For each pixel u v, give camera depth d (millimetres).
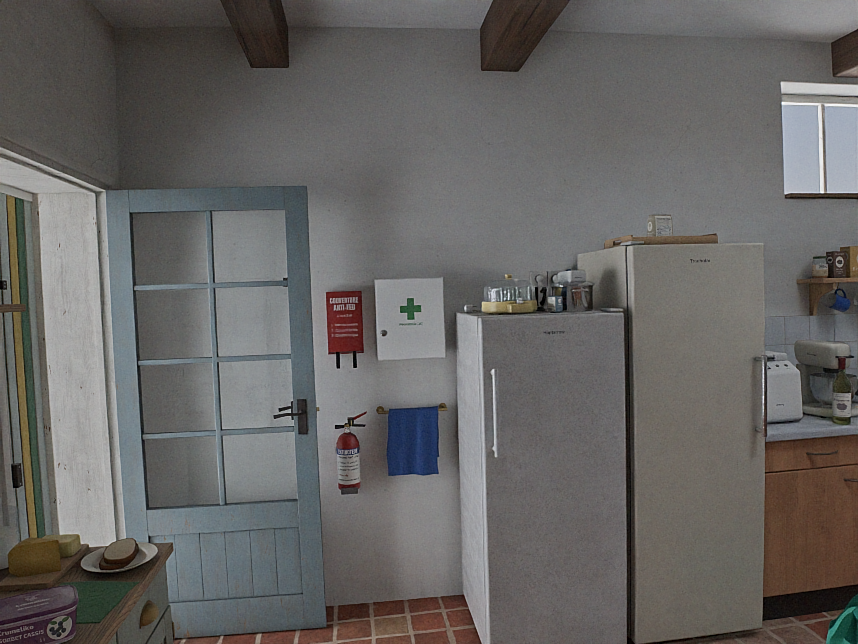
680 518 2541
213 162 2910
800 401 2770
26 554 1495
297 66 2939
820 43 3252
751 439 2564
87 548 1688
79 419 2722
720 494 2558
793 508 2679
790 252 3277
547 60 3080
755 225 3246
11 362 2459
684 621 2563
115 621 1311
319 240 2983
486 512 2443
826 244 3301
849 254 3176
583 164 3122
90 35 2562
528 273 3111
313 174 2967
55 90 2239
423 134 3022
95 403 2727
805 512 2687
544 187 3102
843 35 3160
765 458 2652
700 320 2516
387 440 3060
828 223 3297
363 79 2977
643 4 2794
